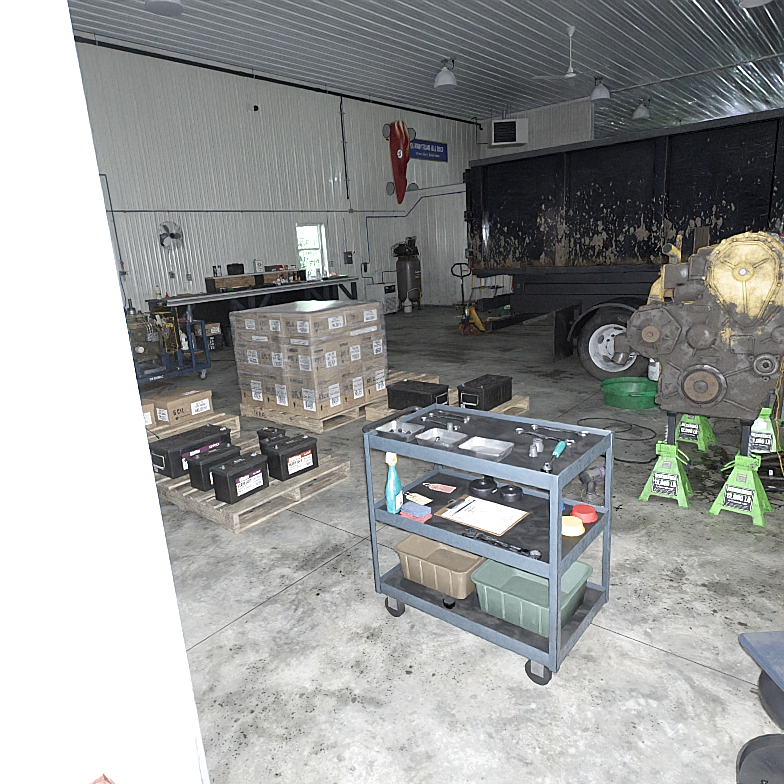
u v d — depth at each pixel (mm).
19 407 791
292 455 3862
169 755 1019
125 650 952
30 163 766
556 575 1912
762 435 4006
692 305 3128
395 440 2255
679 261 3291
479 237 6692
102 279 854
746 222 5047
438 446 2170
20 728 840
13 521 802
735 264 2954
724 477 3701
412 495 2567
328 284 11824
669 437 3440
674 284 3283
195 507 3691
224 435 4305
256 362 5609
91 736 924
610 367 6185
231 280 10871
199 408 5060
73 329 820
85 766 922
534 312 7315
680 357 3235
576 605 2248
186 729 1063
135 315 7200
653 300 3398
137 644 954
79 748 911
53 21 768
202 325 7681
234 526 3425
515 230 6465
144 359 7377
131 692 969
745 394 3079
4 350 770
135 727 983
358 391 5570
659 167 5320
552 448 2119
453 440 2262
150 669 971
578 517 2240
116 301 854
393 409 5371
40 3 757
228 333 10440
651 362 3726
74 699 896
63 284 804
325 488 3985
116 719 954
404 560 2526
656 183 5367
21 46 730
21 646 825
